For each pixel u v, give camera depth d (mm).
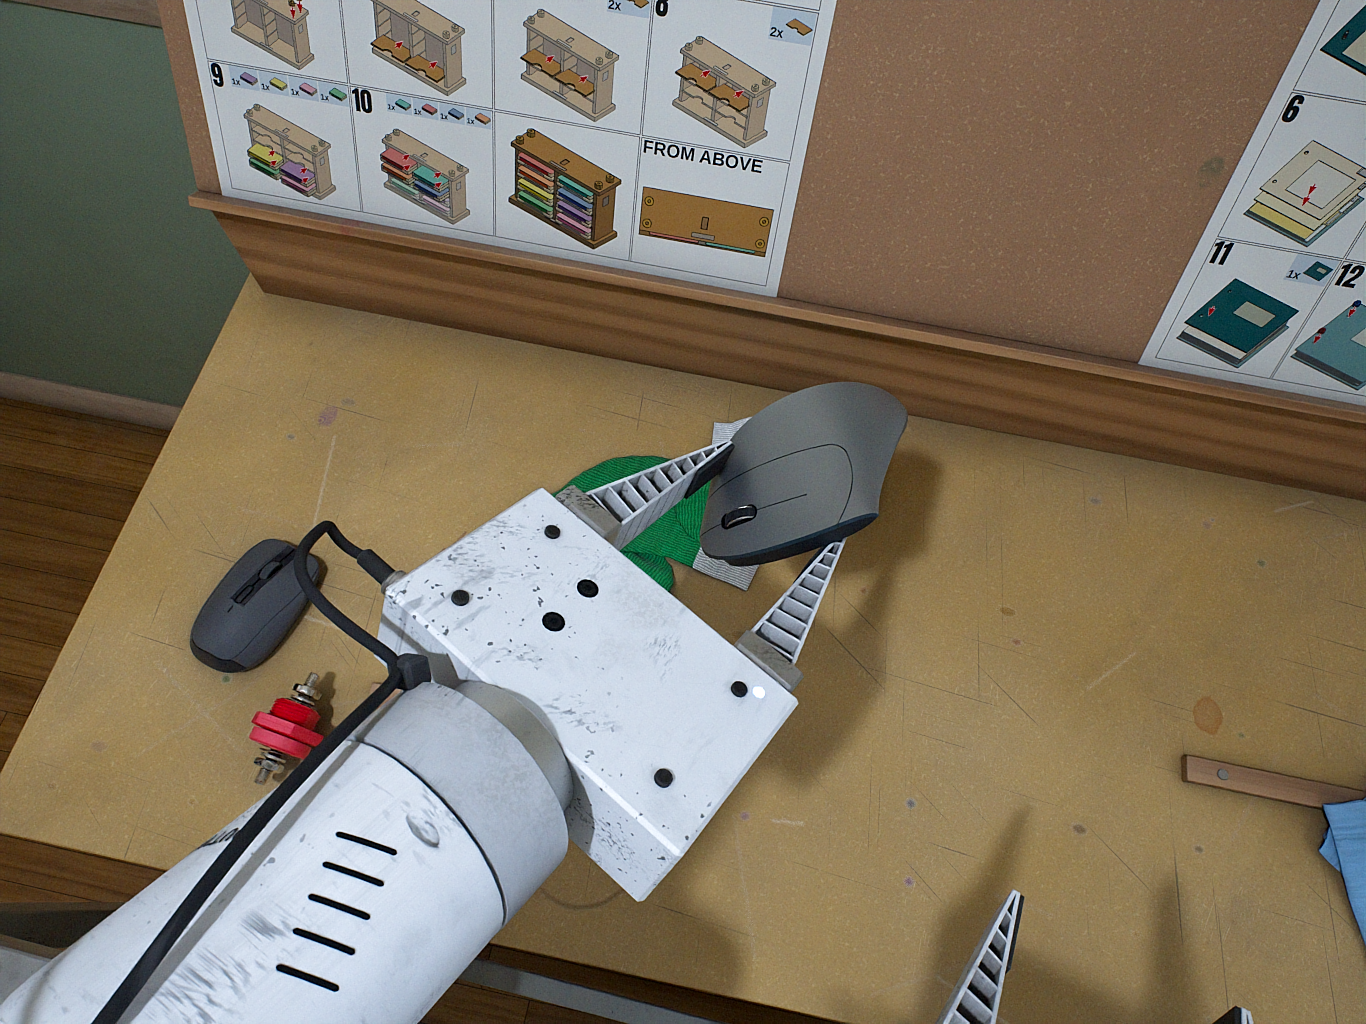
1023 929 588
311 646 649
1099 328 615
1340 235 555
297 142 626
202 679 637
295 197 651
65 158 974
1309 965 585
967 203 579
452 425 727
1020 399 693
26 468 1569
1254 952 587
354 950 212
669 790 283
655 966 572
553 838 262
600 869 594
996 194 573
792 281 630
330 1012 206
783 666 340
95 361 1433
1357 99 510
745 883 594
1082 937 587
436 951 229
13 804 599
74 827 594
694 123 576
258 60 596
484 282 694
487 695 280
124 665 639
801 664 656
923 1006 568
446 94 590
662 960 574
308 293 759
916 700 648
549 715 286
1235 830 618
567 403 739
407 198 638
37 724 620
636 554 682
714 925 583
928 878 599
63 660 639
